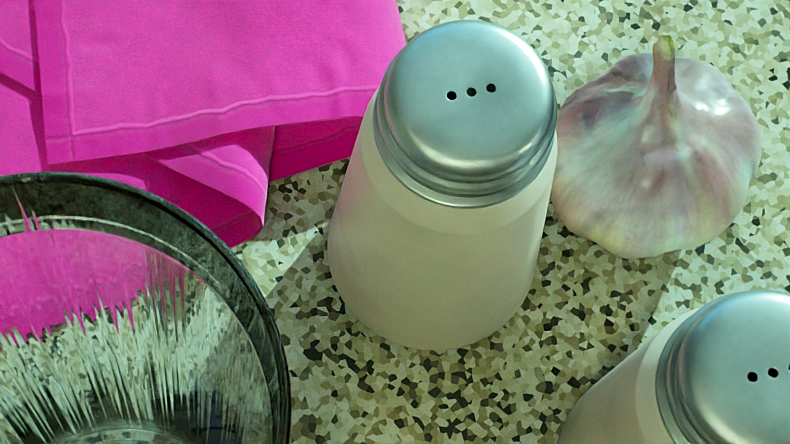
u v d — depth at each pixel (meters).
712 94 0.439
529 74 0.359
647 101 0.426
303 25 0.466
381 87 0.363
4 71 0.467
